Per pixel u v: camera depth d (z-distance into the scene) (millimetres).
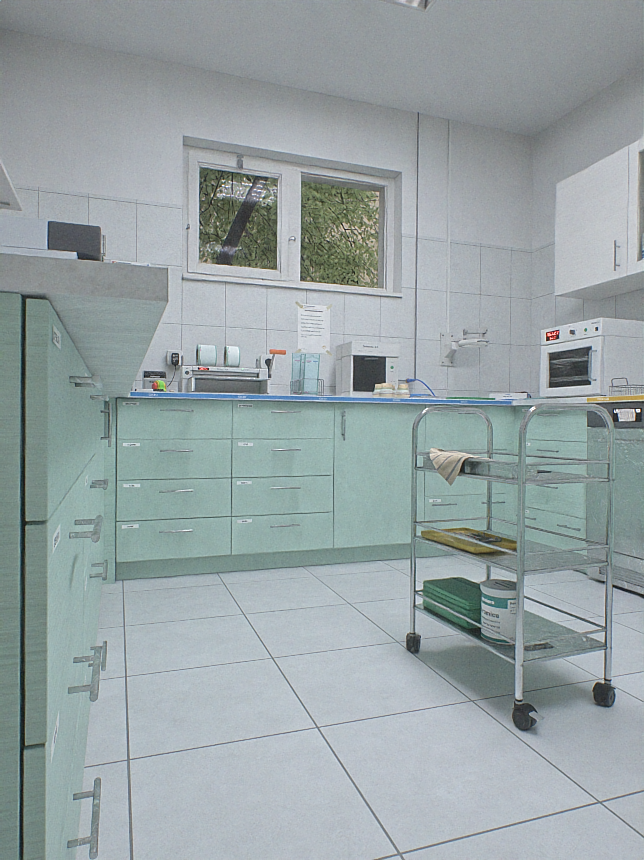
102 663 1250
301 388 3282
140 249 3267
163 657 1880
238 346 3455
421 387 3858
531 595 2597
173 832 1081
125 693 1631
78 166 3162
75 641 849
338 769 1282
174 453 2794
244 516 2910
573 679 1746
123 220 3235
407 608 2399
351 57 3251
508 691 1663
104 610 2338
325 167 3743
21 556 500
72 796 800
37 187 3092
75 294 493
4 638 488
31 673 497
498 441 3394
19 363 489
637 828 1104
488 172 4009
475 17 2921
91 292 497
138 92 3257
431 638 2067
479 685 1700
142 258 3271
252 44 3147
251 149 3505
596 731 1451
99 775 1253
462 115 3852
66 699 701
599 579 2795
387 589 2670
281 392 3527
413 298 3829
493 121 3925
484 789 1217
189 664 1828
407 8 2862
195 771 1270
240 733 1426
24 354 517
